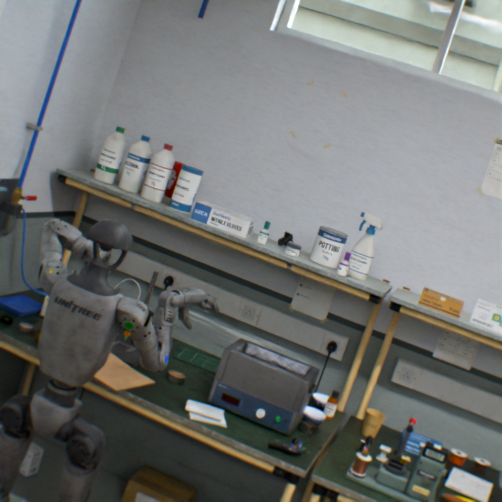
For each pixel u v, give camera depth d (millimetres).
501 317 2715
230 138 3258
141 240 3350
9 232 3015
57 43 2896
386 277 3078
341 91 3143
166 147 3103
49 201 3224
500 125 2979
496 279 2968
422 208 3049
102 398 3382
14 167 2904
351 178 3124
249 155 3235
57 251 2389
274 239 3199
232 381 2627
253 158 3231
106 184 3135
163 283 3247
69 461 2338
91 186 3102
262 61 3231
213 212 2988
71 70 3050
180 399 2619
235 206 3245
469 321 2749
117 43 3313
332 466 2469
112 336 2299
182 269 3299
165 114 3336
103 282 2279
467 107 3013
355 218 3116
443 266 3022
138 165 3131
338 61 3149
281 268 3189
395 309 2774
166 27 3345
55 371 2273
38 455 3062
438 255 3028
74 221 3355
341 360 3080
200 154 3291
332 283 2836
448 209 3023
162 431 3305
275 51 3218
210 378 2921
